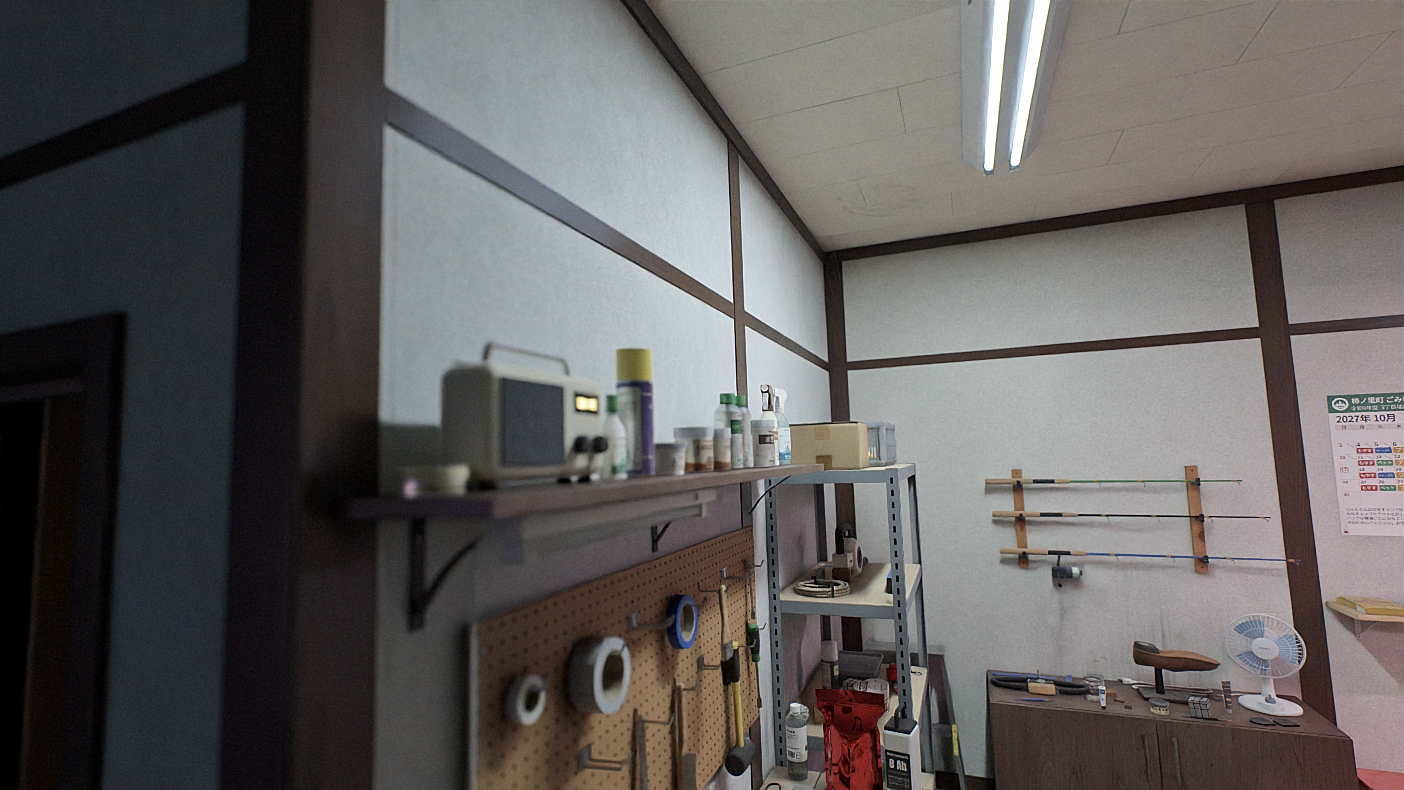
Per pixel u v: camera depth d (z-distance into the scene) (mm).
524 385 798
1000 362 3090
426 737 800
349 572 711
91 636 755
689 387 1646
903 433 3234
